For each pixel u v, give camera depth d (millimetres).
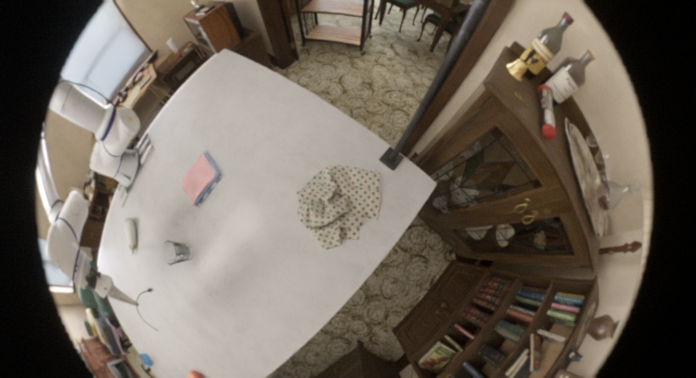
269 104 659
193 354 456
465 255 1171
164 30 885
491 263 1255
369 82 1726
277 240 566
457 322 876
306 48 1840
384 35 1910
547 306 394
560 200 301
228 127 642
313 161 614
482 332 616
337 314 1329
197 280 530
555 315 331
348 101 1675
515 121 311
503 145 397
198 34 952
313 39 1751
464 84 664
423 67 1797
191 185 584
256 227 572
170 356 432
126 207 574
